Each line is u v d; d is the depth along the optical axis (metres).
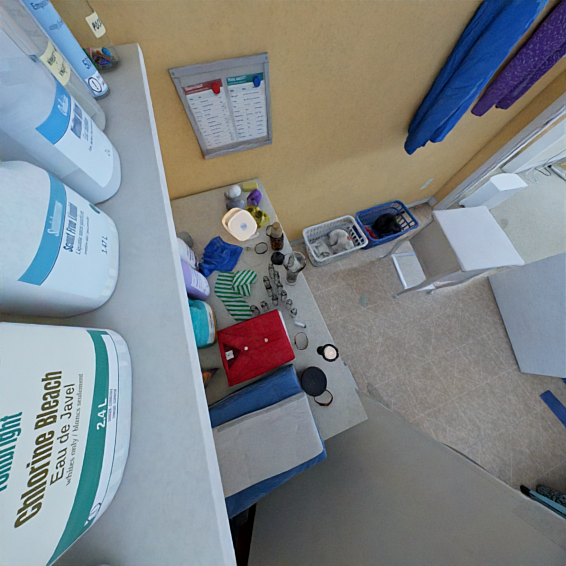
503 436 1.279
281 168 0.988
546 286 1.329
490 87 0.947
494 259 1.020
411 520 0.397
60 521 0.108
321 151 0.982
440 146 1.300
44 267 0.149
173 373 0.184
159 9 0.449
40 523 0.099
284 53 0.596
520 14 0.604
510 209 2.046
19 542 0.091
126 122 0.339
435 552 0.337
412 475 0.492
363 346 1.498
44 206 0.160
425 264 1.283
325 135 0.907
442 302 1.640
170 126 0.659
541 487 1.159
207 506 0.148
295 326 0.685
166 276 0.223
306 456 0.415
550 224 1.970
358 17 0.582
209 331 0.588
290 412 0.446
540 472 1.208
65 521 0.110
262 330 0.603
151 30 0.471
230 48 0.545
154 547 0.139
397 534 0.383
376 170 1.285
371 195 1.555
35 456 0.102
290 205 1.293
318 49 0.616
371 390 1.380
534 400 1.361
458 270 1.055
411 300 1.646
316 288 1.685
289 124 0.799
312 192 1.252
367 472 0.554
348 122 0.889
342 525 0.440
